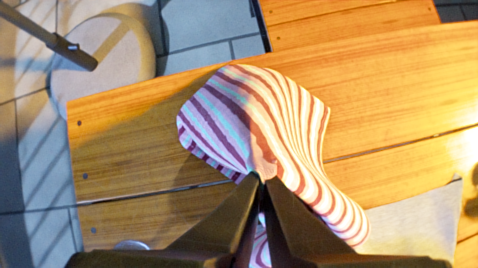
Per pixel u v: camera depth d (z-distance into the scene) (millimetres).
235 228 80
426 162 313
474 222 295
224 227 81
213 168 339
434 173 310
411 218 306
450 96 318
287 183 126
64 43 860
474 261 287
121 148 354
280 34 630
